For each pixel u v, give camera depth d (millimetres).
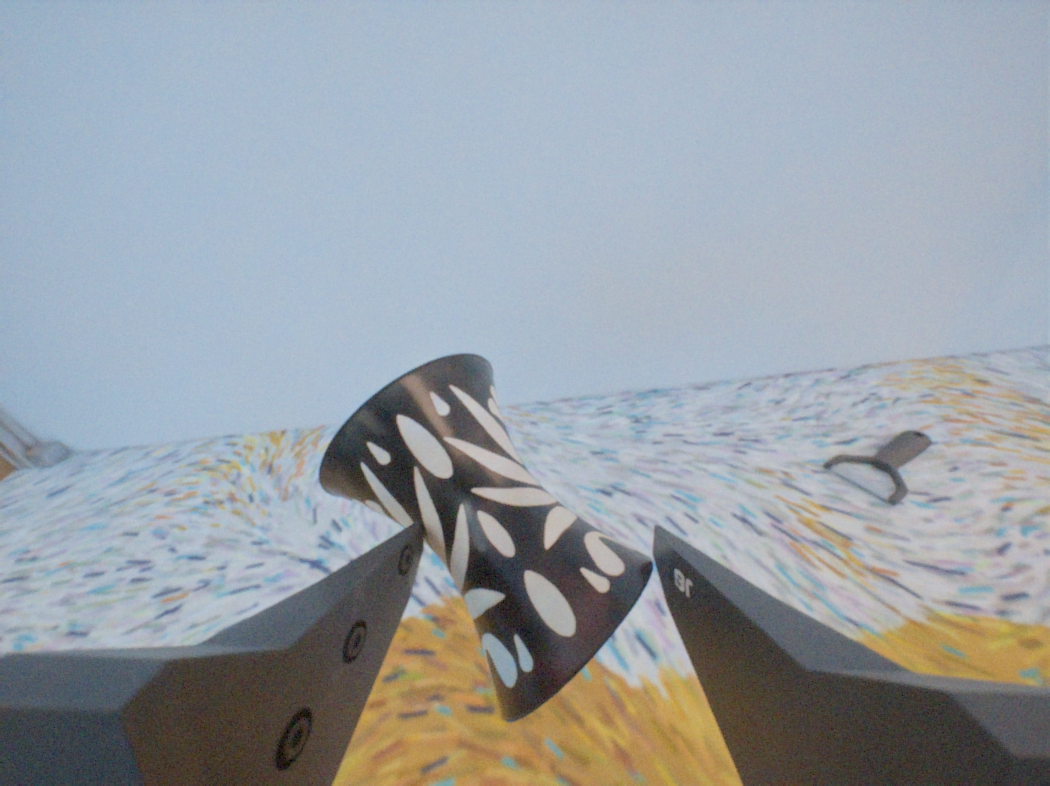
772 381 590
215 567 408
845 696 53
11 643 360
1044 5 366
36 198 399
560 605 97
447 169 409
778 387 576
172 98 360
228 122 374
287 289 471
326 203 420
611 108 389
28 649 354
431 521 117
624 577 103
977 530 369
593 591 99
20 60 338
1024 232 496
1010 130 426
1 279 442
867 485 414
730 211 455
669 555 102
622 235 462
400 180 412
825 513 398
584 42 358
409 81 365
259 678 59
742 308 531
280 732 63
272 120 375
